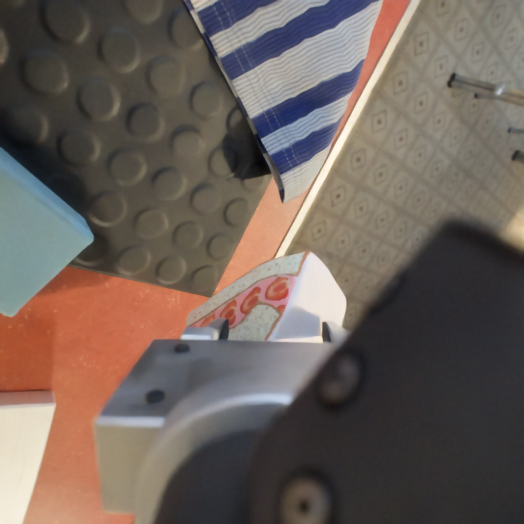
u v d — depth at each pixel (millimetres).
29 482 297
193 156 271
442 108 1709
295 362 157
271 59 262
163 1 224
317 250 1689
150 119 247
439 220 2040
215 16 237
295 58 264
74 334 284
